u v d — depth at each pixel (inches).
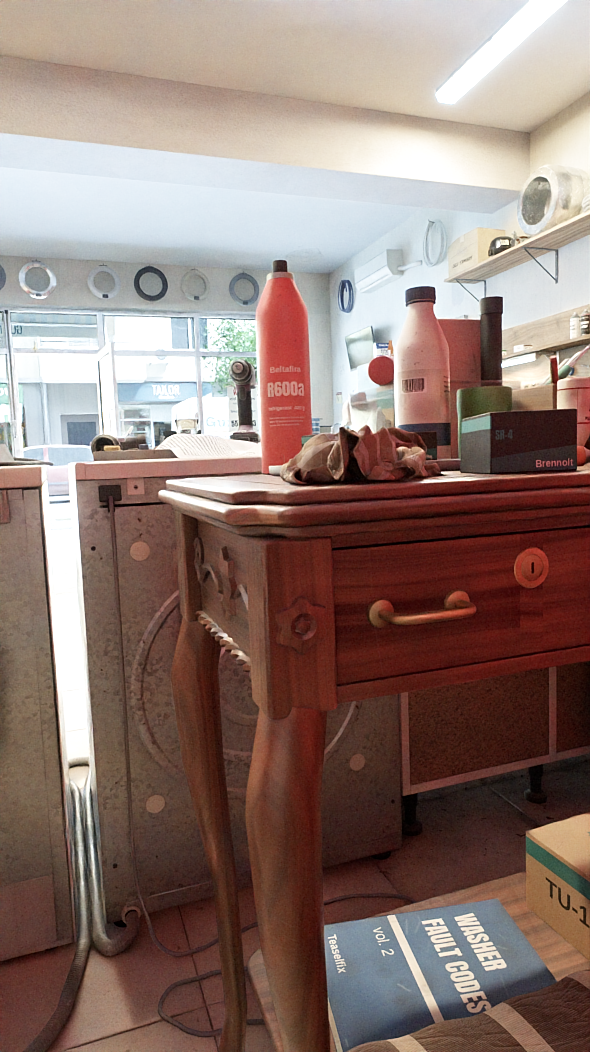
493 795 63.63
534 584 22.40
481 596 21.78
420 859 54.13
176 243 297.77
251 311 345.12
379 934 32.94
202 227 278.51
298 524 18.06
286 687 19.23
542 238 186.89
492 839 56.50
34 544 42.44
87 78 163.00
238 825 49.34
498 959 31.03
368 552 20.29
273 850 19.16
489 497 20.01
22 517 42.11
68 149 167.30
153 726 46.63
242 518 18.83
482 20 150.84
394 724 53.09
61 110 161.65
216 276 337.72
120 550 44.92
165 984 42.26
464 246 220.09
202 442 51.39
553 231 181.15
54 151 168.07
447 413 34.27
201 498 23.31
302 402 32.26
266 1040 37.92
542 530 22.73
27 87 158.82
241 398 63.16
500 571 21.95
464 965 30.75
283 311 31.54
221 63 163.34
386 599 20.58
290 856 19.13
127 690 45.83
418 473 21.39
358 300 326.19
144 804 46.86
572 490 21.04
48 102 160.57
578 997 15.16
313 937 19.80
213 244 301.19
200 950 44.88
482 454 23.22
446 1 143.97
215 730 32.53
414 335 33.73
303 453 21.37
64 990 41.01
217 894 33.27
